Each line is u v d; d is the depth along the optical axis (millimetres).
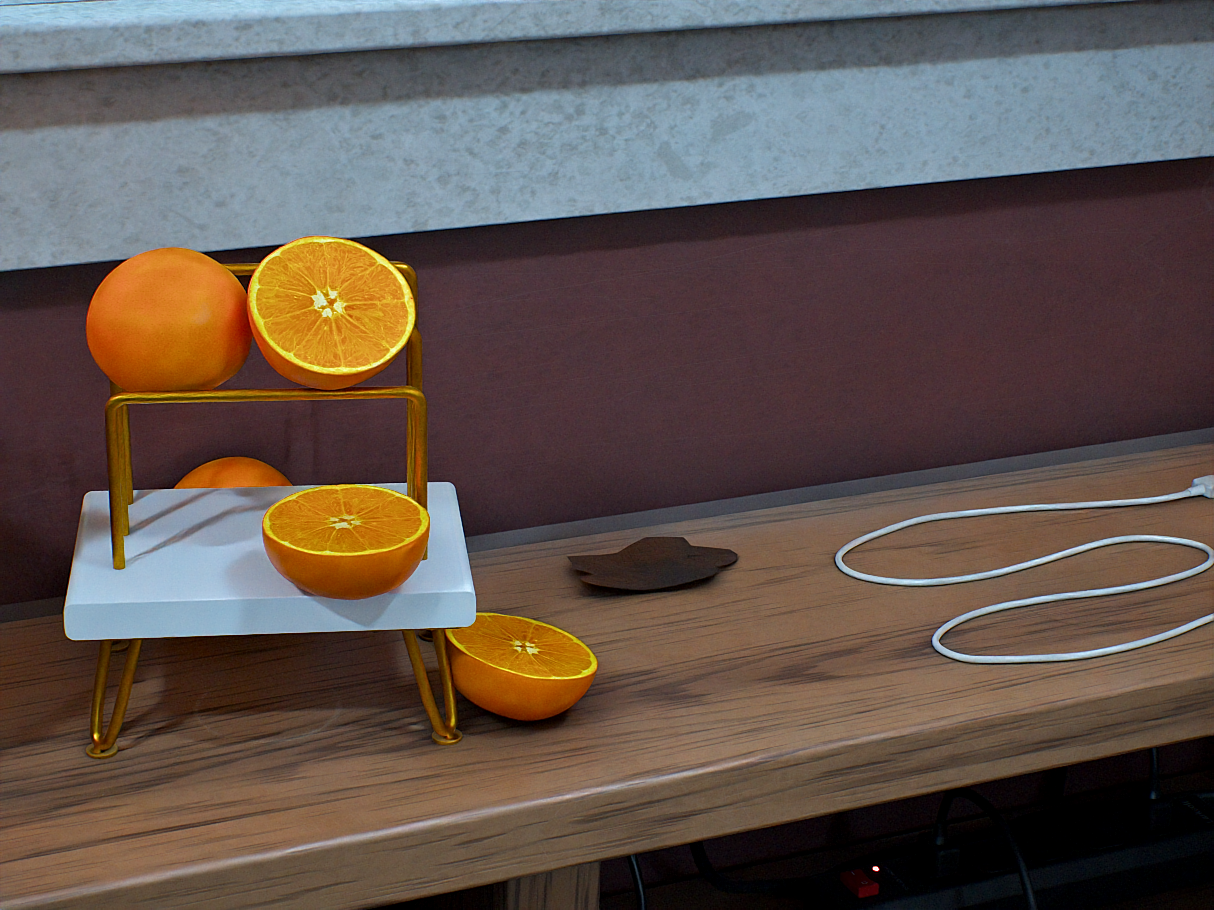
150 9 1076
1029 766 1125
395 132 1154
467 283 1220
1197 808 1423
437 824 1003
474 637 1078
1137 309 1398
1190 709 1153
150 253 1029
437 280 1212
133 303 1011
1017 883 1350
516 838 1021
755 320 1296
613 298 1257
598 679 1125
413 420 1072
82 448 1169
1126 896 1385
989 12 1263
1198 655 1165
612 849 1044
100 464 1176
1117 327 1397
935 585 1232
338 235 1162
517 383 1252
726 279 1280
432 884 1013
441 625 1036
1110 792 1503
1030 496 1345
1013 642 1173
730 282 1282
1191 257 1400
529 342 1246
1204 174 1382
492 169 1181
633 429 1291
